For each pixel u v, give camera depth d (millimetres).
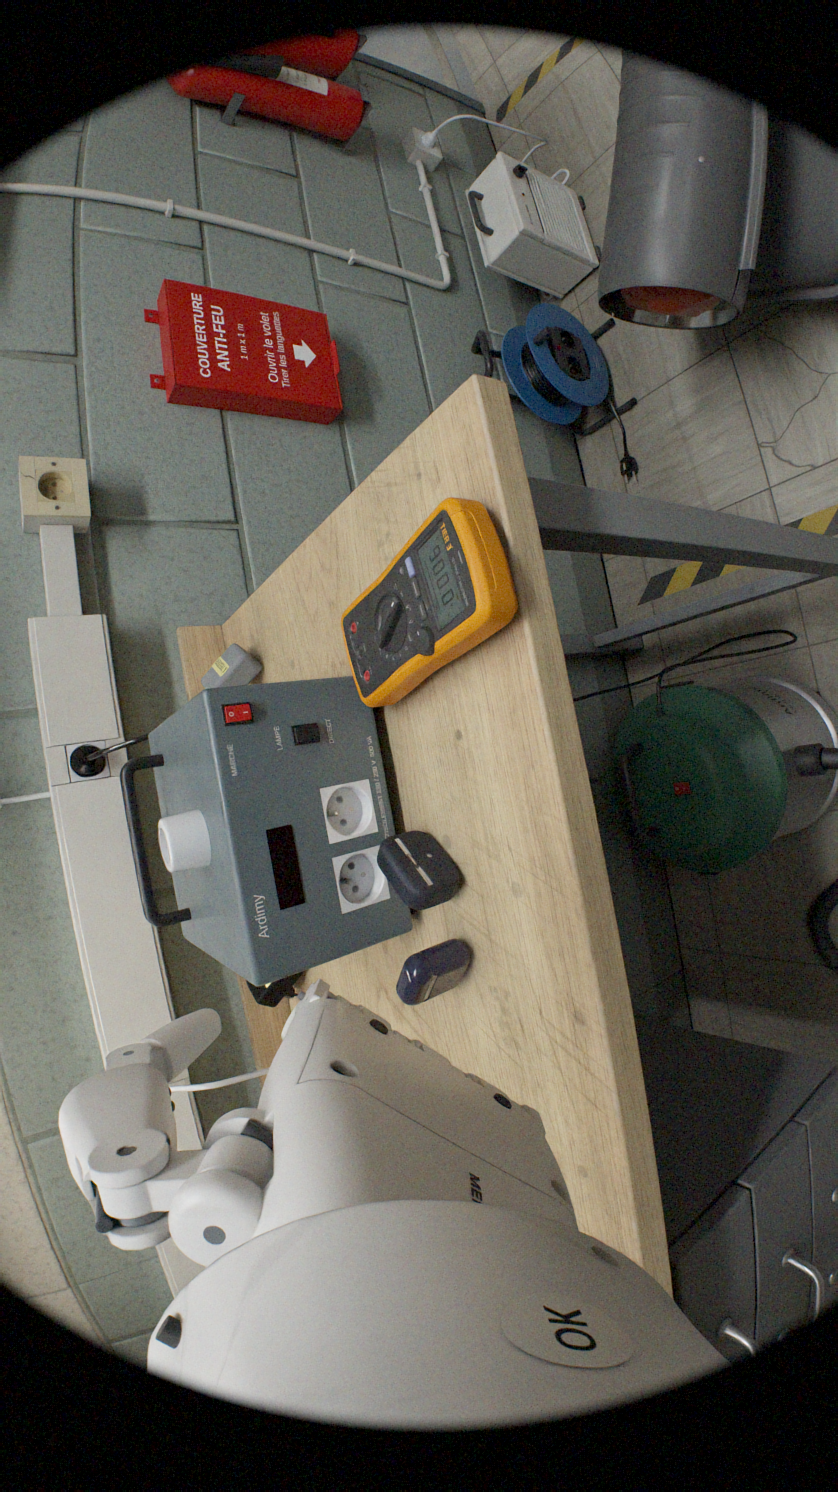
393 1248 61
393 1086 129
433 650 393
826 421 969
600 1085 368
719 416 1123
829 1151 564
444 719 454
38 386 771
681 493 1215
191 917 568
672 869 1347
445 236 1277
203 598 867
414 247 1216
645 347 1225
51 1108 664
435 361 1195
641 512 515
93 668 721
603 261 758
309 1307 55
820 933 1062
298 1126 107
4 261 752
